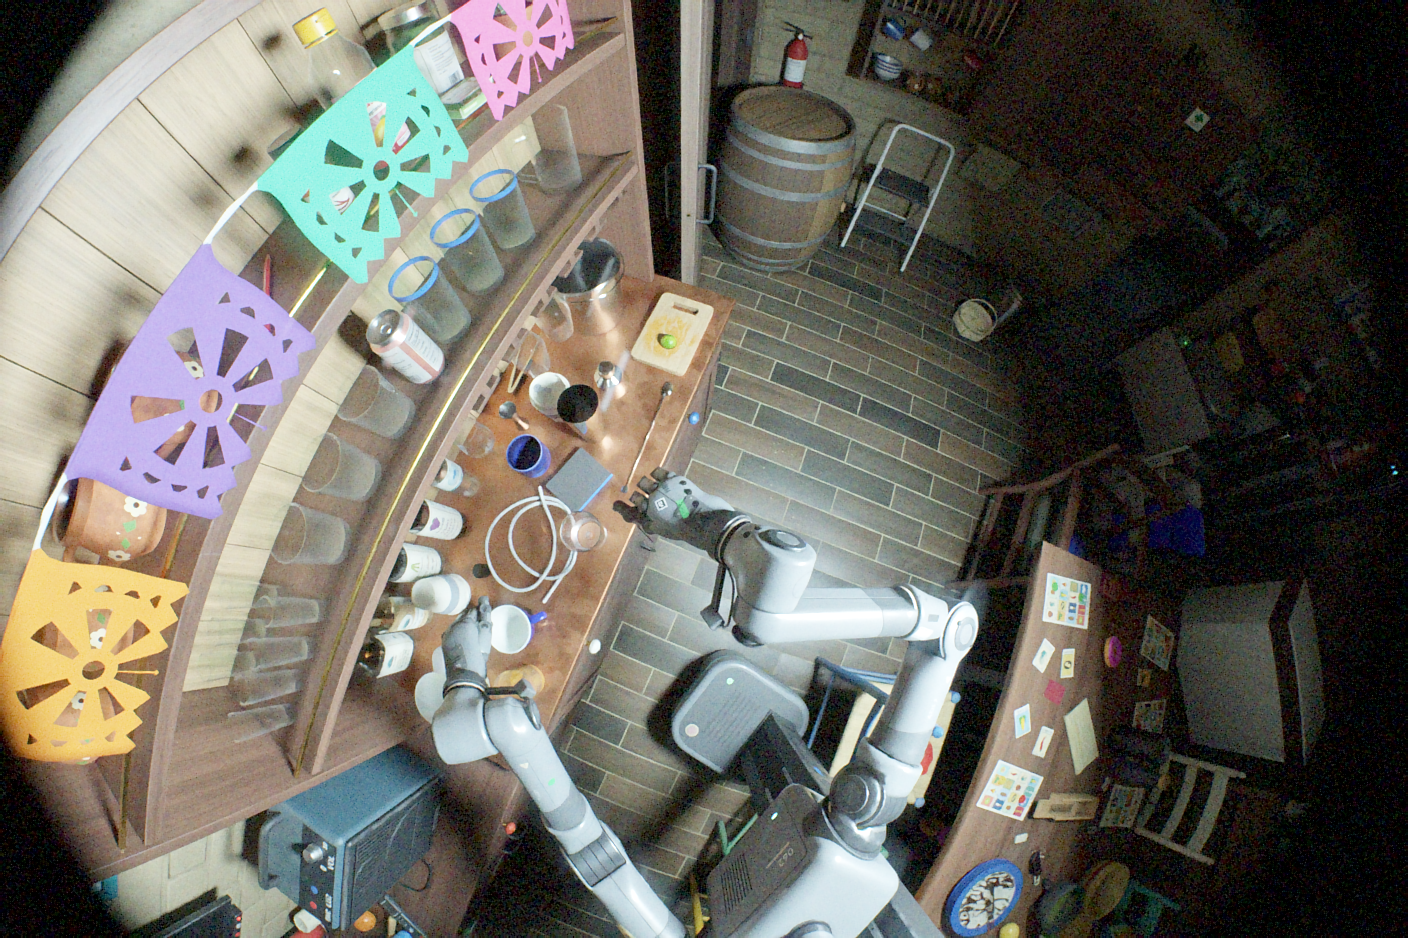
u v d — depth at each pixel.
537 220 0.634
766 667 1.571
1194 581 1.543
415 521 0.819
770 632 0.394
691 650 1.599
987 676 1.119
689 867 1.282
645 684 1.555
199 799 0.200
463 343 0.556
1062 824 0.681
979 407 1.931
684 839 1.330
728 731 1.278
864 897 0.349
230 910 0.260
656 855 1.303
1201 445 1.265
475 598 0.801
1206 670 1.127
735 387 1.961
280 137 0.211
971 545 1.706
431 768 0.697
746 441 1.876
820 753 1.334
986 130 1.336
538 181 0.672
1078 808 0.687
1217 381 1.270
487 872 0.803
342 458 0.502
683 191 0.936
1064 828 0.675
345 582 0.447
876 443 1.870
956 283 2.202
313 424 0.489
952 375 1.990
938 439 1.874
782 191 1.586
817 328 2.069
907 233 2.031
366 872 0.409
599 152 0.684
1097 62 0.767
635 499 0.519
